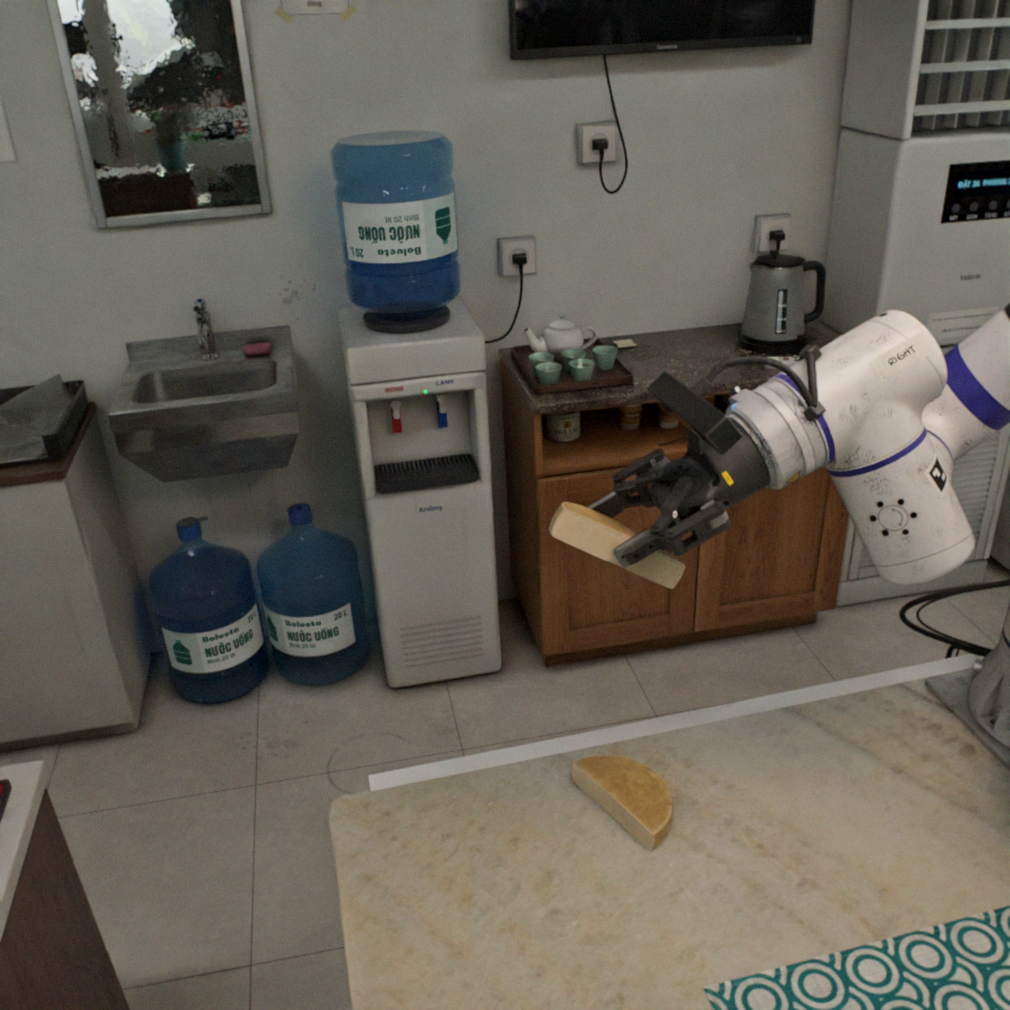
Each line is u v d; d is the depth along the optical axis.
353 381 2.138
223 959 1.863
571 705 2.487
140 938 1.912
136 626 2.541
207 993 1.798
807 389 0.875
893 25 2.162
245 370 2.348
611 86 2.307
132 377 2.268
